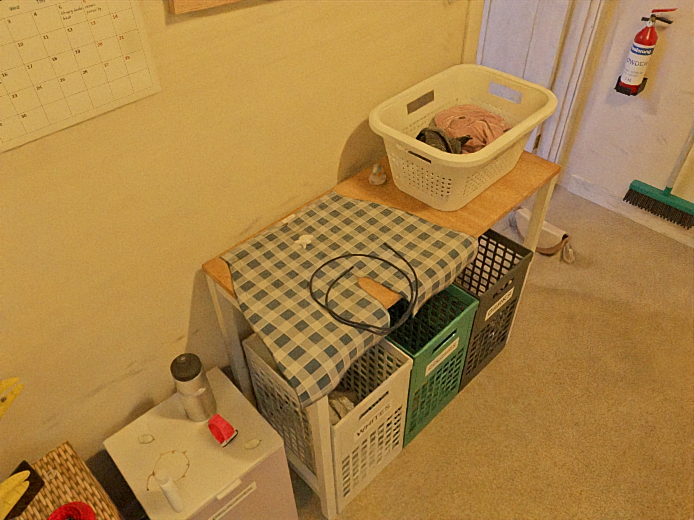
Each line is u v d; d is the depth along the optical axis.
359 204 1.438
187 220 1.231
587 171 2.667
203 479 1.224
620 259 2.417
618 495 1.674
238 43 1.100
